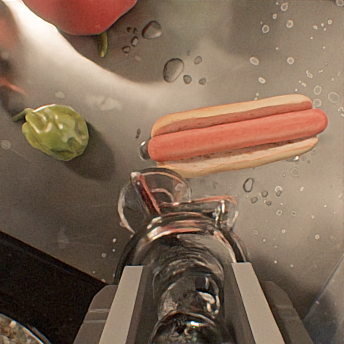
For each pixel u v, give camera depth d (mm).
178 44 250
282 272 279
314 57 259
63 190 257
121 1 203
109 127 253
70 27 204
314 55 258
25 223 257
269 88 259
